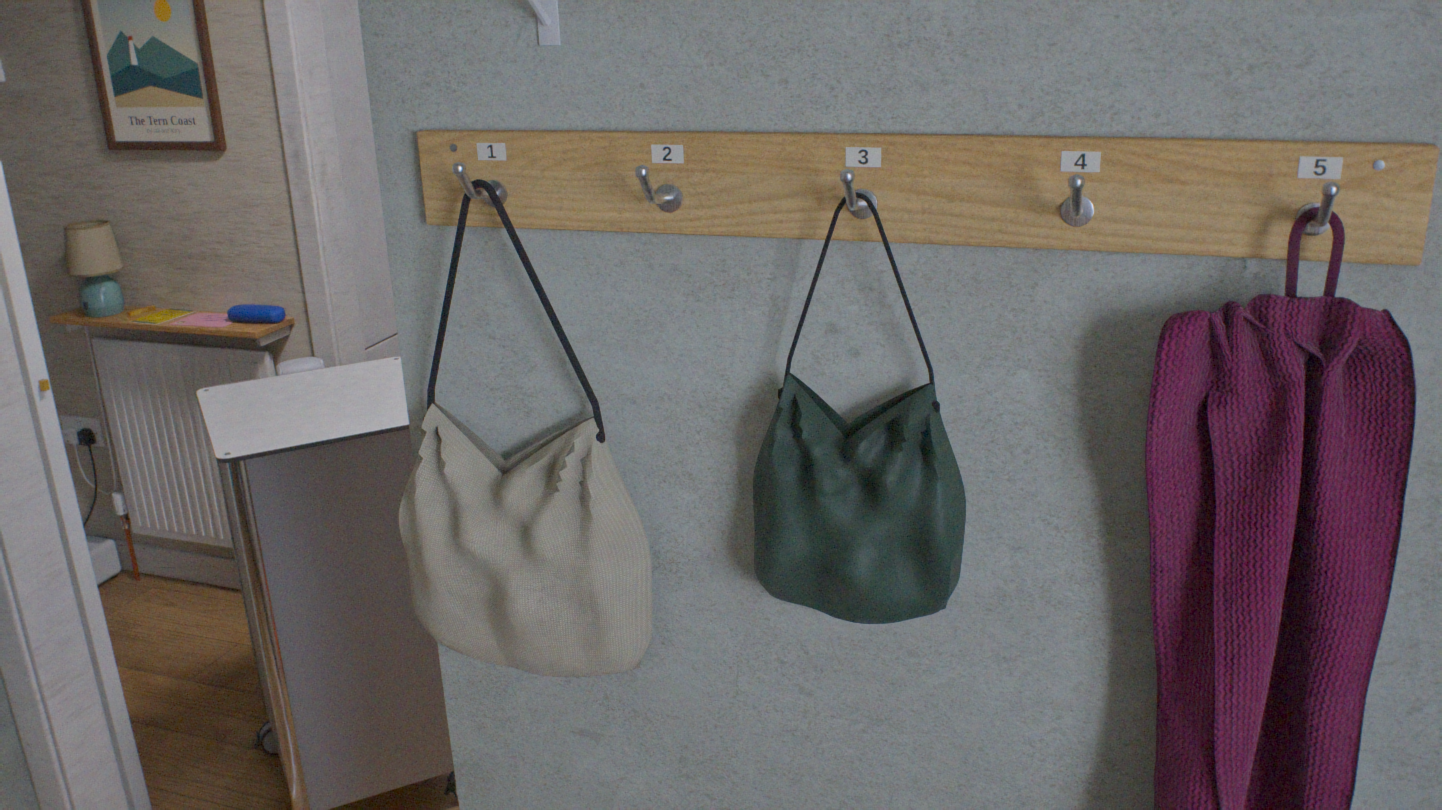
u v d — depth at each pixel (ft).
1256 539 2.987
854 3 3.147
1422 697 3.268
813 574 3.554
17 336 6.636
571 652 3.930
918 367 3.428
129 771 7.672
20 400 6.306
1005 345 3.324
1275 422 2.947
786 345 3.539
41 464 6.493
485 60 3.547
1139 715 3.567
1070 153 3.041
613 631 3.848
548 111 3.537
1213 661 3.143
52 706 6.660
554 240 3.674
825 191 3.285
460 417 4.012
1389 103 2.818
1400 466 2.896
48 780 6.790
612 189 3.490
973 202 3.164
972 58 3.097
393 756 7.843
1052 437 3.370
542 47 3.475
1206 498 3.130
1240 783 3.149
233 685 9.711
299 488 7.027
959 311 3.334
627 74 3.418
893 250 3.337
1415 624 3.208
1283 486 2.927
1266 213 2.937
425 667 7.764
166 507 10.984
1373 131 2.849
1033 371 3.323
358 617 7.441
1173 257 3.099
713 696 4.059
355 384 7.947
